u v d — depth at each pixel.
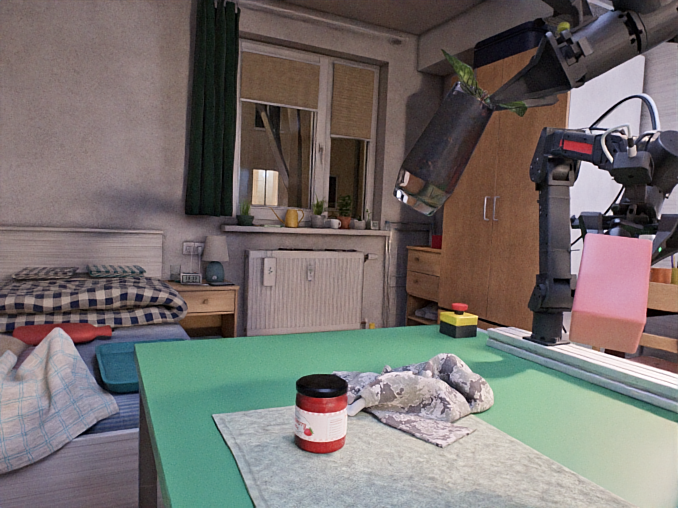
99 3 2.976
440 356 0.821
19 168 2.870
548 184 1.029
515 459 0.599
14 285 2.220
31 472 1.191
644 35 0.503
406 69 3.982
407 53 3.973
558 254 1.022
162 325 2.148
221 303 3.104
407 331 1.289
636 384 0.843
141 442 1.031
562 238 1.026
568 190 1.036
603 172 2.529
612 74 2.496
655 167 0.715
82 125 2.996
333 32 3.672
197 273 3.107
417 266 3.740
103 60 3.014
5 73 2.797
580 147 0.918
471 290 2.970
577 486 0.541
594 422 0.734
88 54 2.975
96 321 1.995
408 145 4.054
